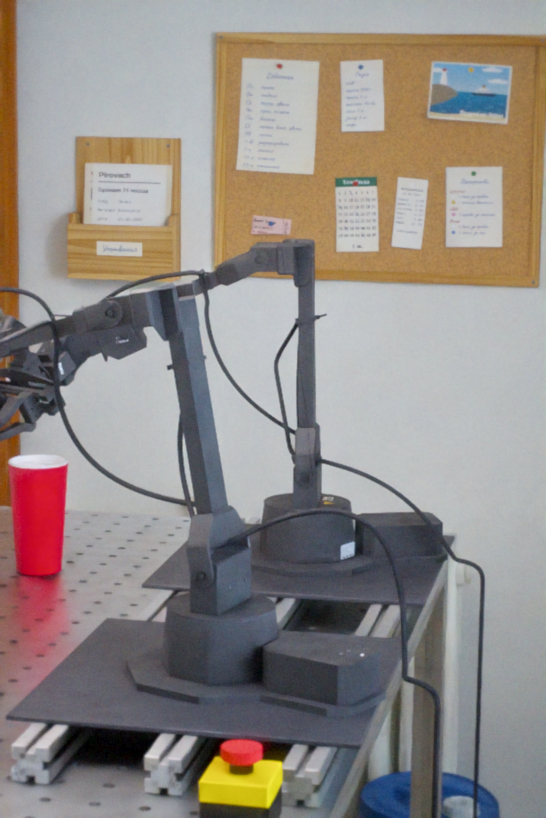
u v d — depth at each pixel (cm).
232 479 372.8
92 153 367.2
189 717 201.2
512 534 362.4
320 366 365.2
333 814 189.3
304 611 257.1
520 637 365.4
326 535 261.9
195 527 210.4
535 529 361.3
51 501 272.6
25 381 259.3
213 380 370.3
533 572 362.7
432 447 363.0
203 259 366.7
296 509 262.3
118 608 258.8
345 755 203.8
